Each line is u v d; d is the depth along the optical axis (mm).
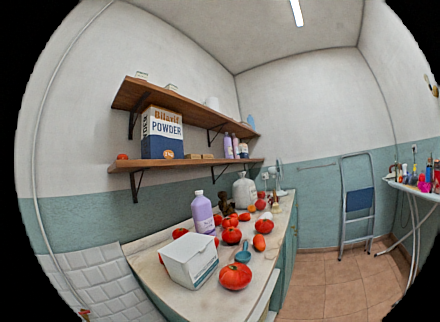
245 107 1681
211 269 323
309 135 1295
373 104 839
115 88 425
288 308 552
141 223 488
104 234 315
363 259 659
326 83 1138
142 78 433
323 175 1220
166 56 714
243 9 672
